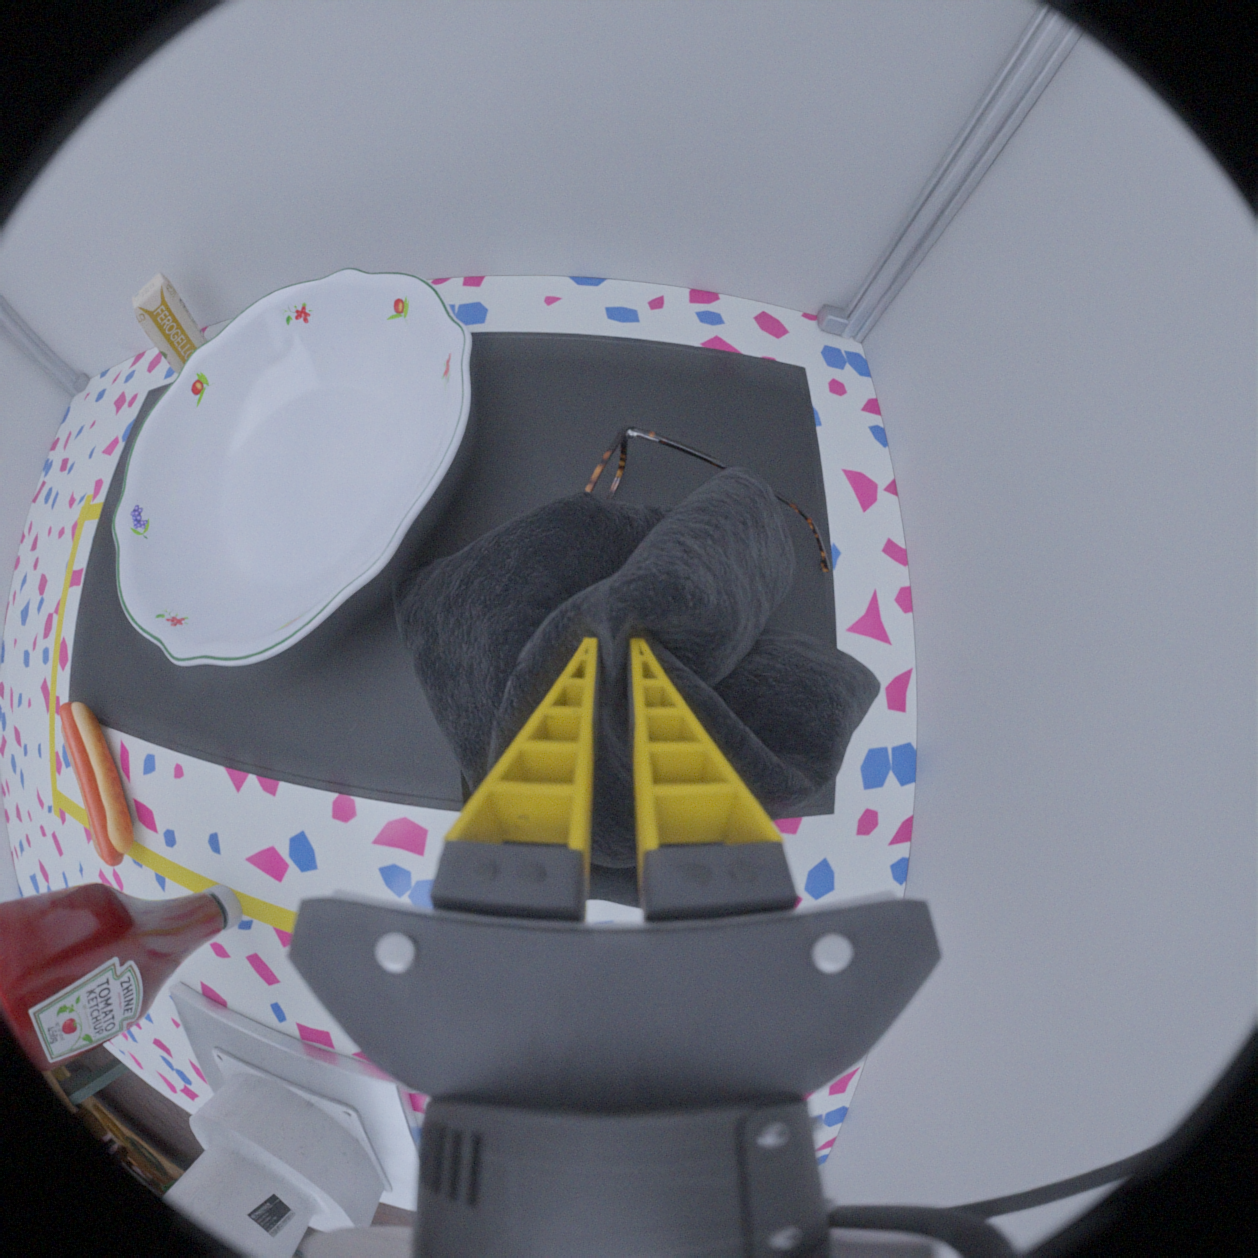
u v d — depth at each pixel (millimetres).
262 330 205
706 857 74
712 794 89
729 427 280
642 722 109
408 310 213
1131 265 69
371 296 211
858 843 240
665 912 66
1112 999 67
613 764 170
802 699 187
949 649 234
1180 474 81
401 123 142
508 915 66
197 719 205
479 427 261
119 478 222
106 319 176
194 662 152
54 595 194
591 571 208
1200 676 76
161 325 182
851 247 241
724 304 307
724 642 164
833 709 183
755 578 186
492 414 264
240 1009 166
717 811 91
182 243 157
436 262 269
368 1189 103
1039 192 99
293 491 230
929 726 246
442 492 251
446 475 253
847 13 61
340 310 218
